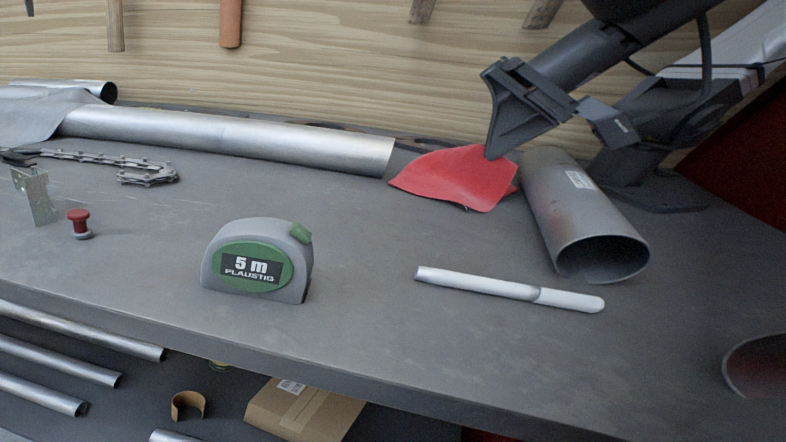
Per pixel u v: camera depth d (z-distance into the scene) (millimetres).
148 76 857
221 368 1119
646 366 269
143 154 611
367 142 517
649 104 459
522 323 309
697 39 524
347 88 729
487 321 311
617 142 399
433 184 510
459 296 338
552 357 278
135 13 771
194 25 749
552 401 246
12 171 457
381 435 955
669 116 447
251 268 312
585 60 371
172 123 596
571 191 399
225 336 302
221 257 314
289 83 762
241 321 315
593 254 384
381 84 701
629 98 473
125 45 825
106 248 398
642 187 525
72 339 1233
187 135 595
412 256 388
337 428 873
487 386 258
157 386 1091
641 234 432
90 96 776
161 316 319
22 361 1159
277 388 968
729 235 429
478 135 693
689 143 470
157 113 608
